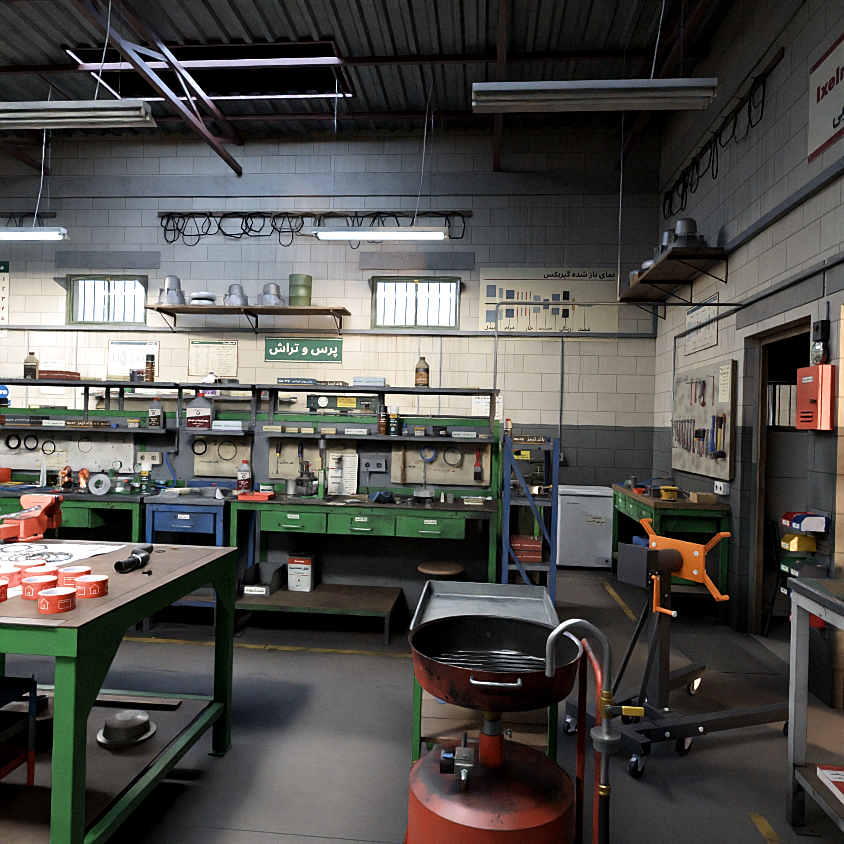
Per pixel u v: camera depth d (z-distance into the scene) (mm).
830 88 3491
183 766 2614
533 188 7065
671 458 6155
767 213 4142
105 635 1815
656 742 2741
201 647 3985
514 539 4122
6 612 1791
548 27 5328
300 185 7303
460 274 7154
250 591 4374
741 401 4606
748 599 4580
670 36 5003
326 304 7291
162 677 3507
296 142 7329
